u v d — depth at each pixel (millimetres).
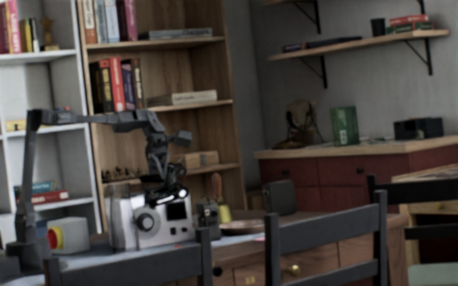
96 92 4474
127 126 2631
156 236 2712
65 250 2715
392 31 4268
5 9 4160
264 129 5439
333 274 2388
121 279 1991
